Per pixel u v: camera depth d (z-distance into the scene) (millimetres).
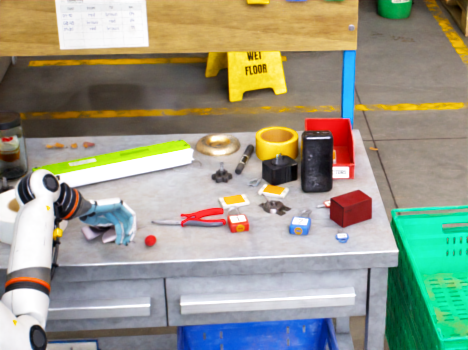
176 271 1930
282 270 1975
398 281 2580
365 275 2043
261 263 1958
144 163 2229
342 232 2053
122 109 4516
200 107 4587
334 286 2041
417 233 2682
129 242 1897
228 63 4629
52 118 4382
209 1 2309
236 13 2334
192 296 1980
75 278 1894
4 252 1903
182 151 2273
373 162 4167
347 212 2065
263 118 4514
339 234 2042
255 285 2004
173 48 2341
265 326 2542
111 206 1847
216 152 2345
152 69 4991
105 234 1978
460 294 2637
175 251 1951
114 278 1911
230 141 2395
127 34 2304
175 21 2314
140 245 1962
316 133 2161
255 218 2090
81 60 5054
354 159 2266
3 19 2231
